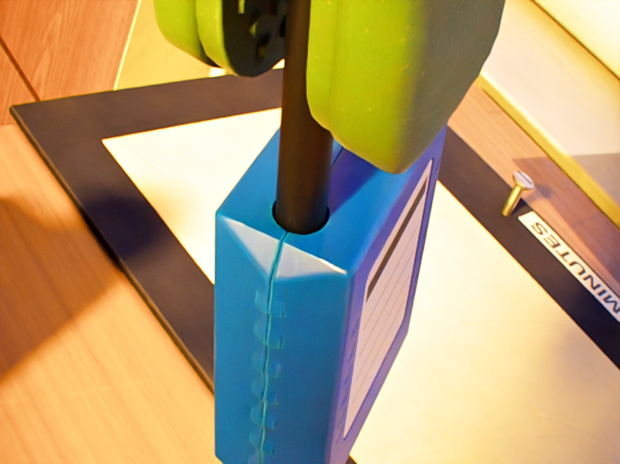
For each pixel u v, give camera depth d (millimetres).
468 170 468
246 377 124
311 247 110
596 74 674
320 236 111
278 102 438
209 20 95
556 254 444
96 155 353
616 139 597
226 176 377
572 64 665
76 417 267
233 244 112
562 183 512
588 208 504
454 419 328
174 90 409
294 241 110
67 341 286
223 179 375
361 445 301
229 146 394
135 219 336
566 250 451
